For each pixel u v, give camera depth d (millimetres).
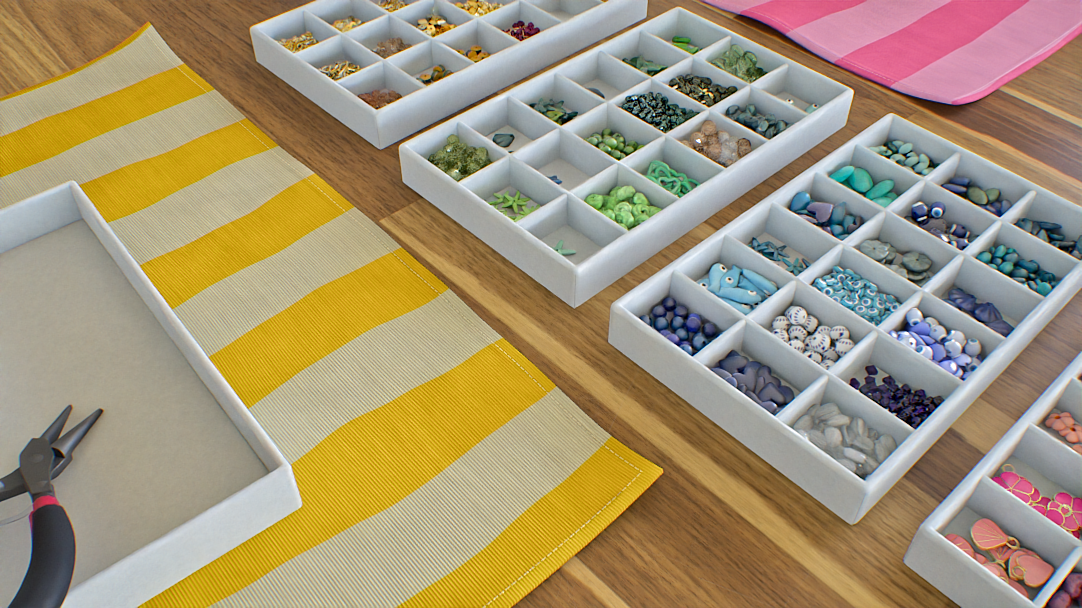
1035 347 413
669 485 363
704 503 358
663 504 357
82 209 453
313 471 366
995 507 341
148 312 421
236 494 329
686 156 481
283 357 406
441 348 409
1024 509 331
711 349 385
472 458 370
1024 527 334
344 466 368
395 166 503
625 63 535
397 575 335
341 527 349
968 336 399
